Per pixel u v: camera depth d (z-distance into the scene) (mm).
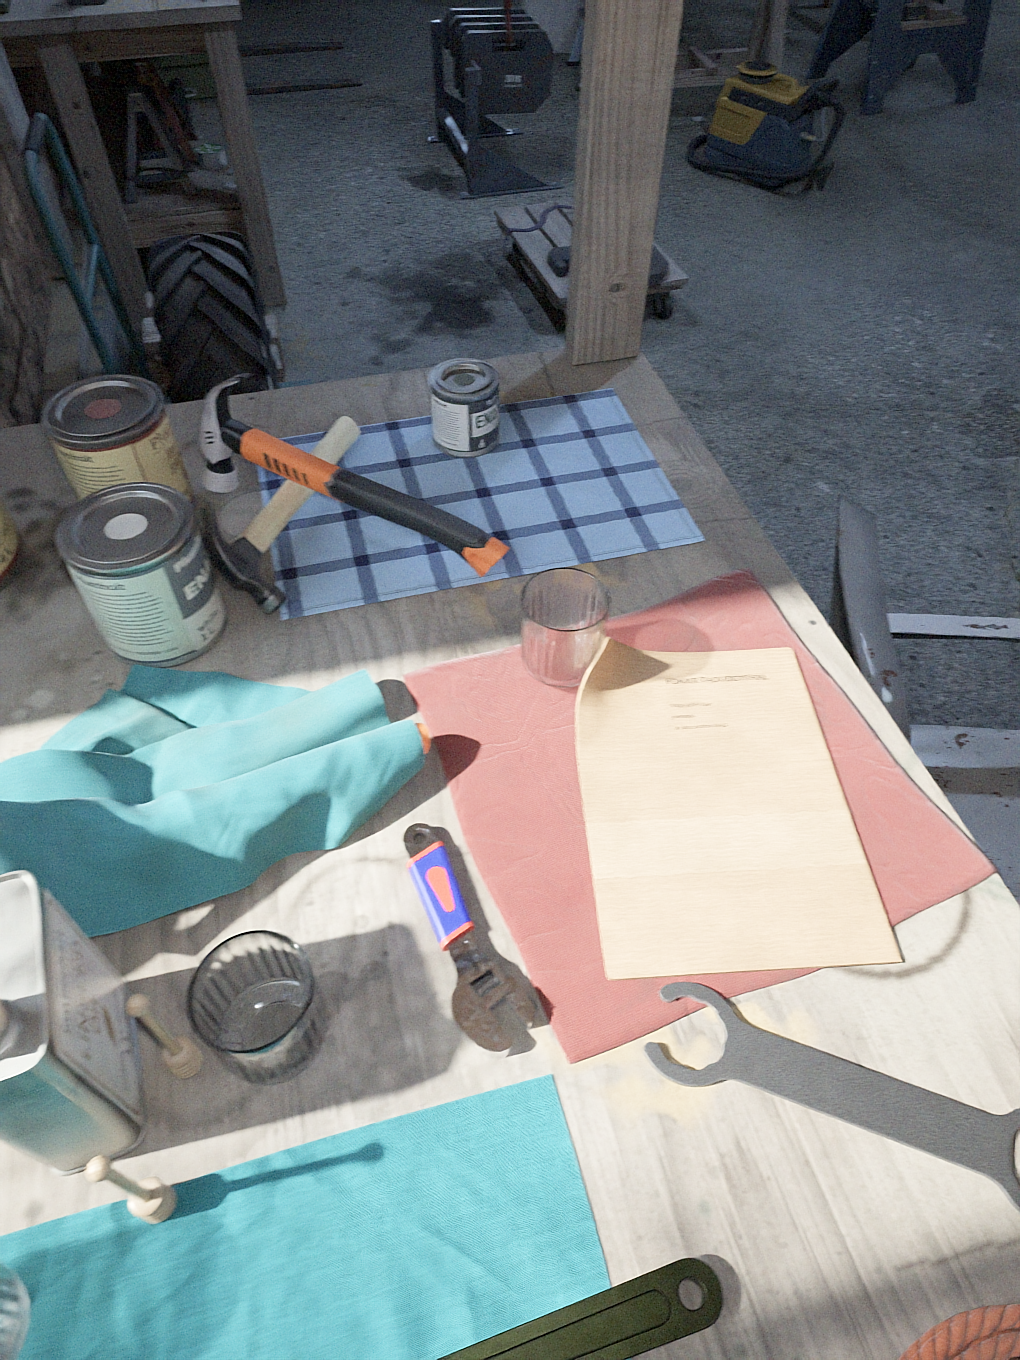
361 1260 523
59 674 805
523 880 677
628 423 1053
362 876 681
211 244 2044
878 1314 510
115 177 3067
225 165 3137
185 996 622
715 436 2714
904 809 720
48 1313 506
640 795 724
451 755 750
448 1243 529
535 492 971
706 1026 612
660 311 3128
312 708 755
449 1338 500
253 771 670
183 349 1949
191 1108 576
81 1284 515
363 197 3759
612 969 631
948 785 1436
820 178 3836
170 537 737
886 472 2609
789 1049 597
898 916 661
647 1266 524
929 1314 510
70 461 845
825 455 2659
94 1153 543
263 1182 548
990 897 674
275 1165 554
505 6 3390
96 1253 524
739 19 5373
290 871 683
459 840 701
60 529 745
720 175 3931
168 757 730
